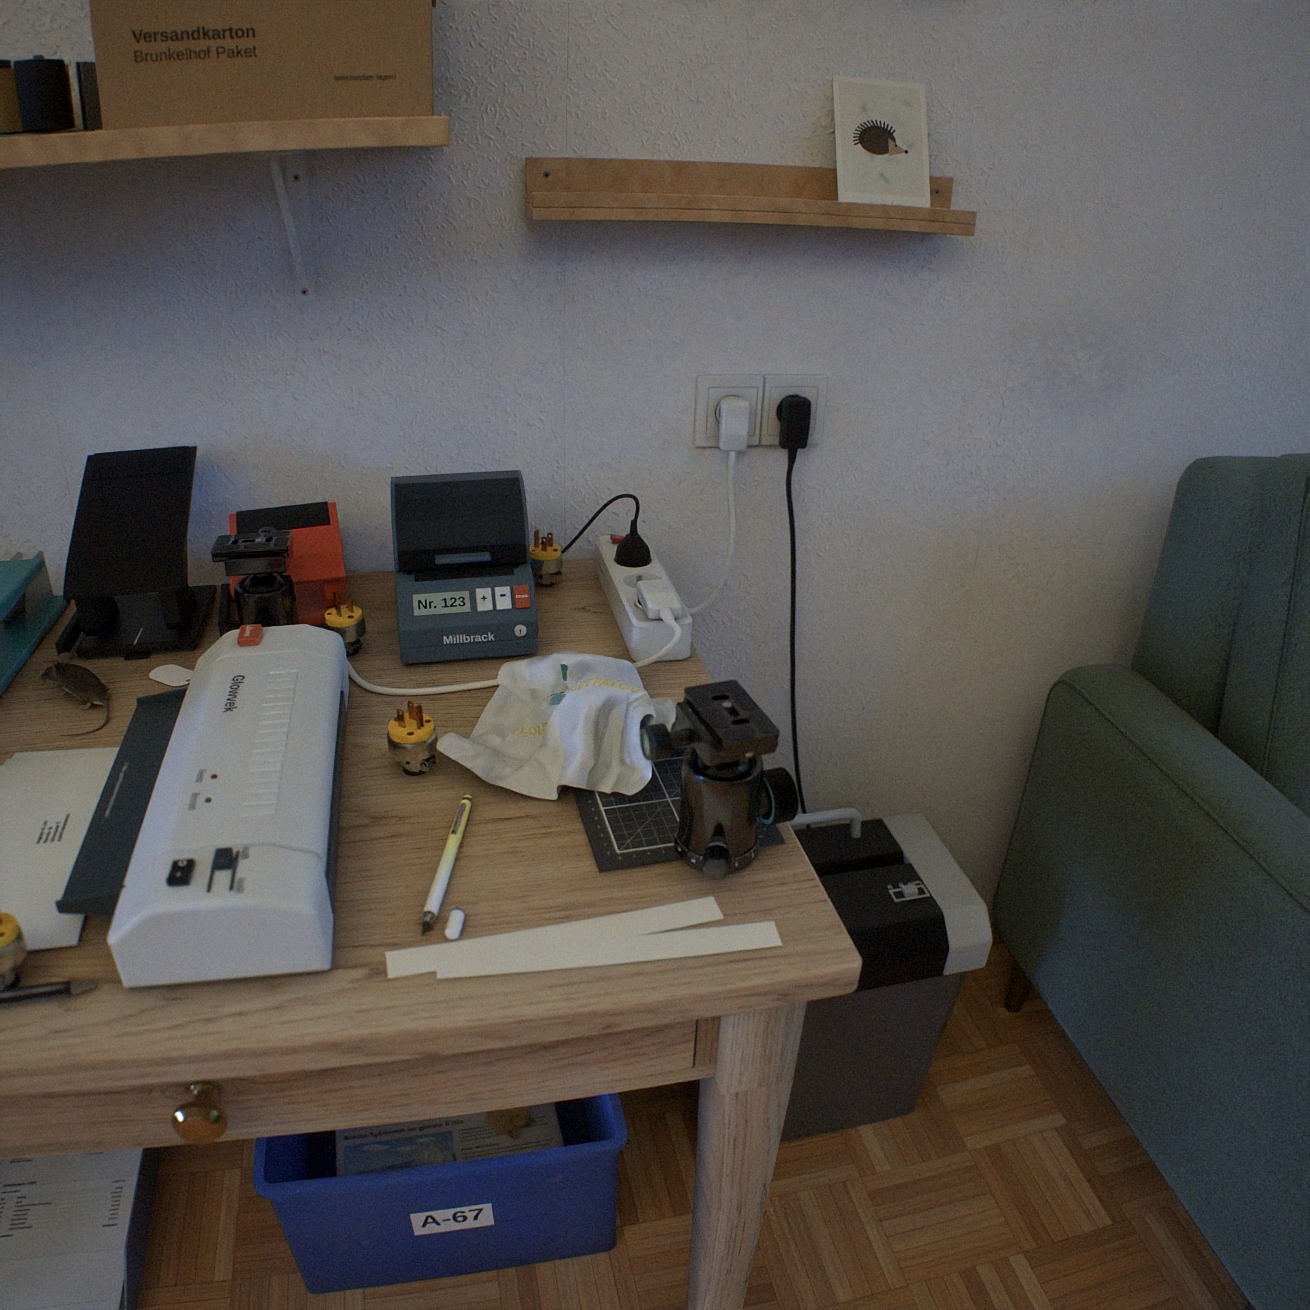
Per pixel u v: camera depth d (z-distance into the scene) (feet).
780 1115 2.297
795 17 3.009
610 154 3.101
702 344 3.486
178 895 1.734
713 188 3.200
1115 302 3.769
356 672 2.901
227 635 2.625
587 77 2.967
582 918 2.059
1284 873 2.989
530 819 2.341
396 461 3.425
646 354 3.457
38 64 2.095
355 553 3.547
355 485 3.429
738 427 3.566
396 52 2.229
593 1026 1.874
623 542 3.307
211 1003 1.785
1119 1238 3.814
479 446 3.473
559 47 2.902
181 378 3.104
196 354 3.081
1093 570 4.378
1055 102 3.327
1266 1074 2.972
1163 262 3.730
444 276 3.167
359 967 1.899
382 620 3.199
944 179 3.353
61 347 2.952
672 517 3.780
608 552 3.401
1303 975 2.825
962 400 3.826
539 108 2.980
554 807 2.386
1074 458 4.073
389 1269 3.498
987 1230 3.867
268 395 3.206
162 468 3.035
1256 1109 3.014
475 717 2.718
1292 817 3.200
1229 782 3.378
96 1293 3.360
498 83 2.914
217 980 1.837
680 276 3.351
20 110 2.154
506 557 3.010
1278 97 3.488
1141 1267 3.693
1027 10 3.144
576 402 3.481
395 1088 2.014
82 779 2.349
